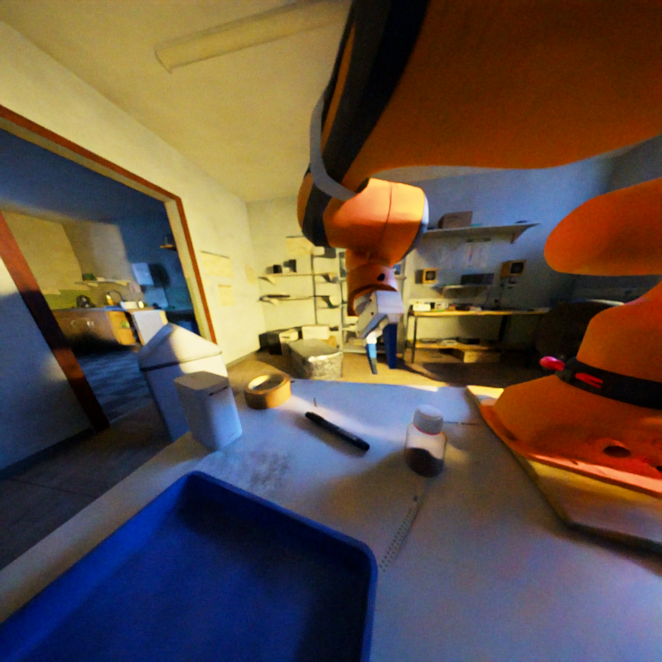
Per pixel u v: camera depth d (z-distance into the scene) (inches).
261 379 17.42
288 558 6.26
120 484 9.07
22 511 29.64
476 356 87.70
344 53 3.43
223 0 32.63
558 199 79.86
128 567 6.14
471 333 102.31
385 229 8.88
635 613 5.12
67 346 42.06
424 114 2.95
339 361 73.33
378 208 8.28
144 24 35.24
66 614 5.22
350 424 12.92
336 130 3.90
